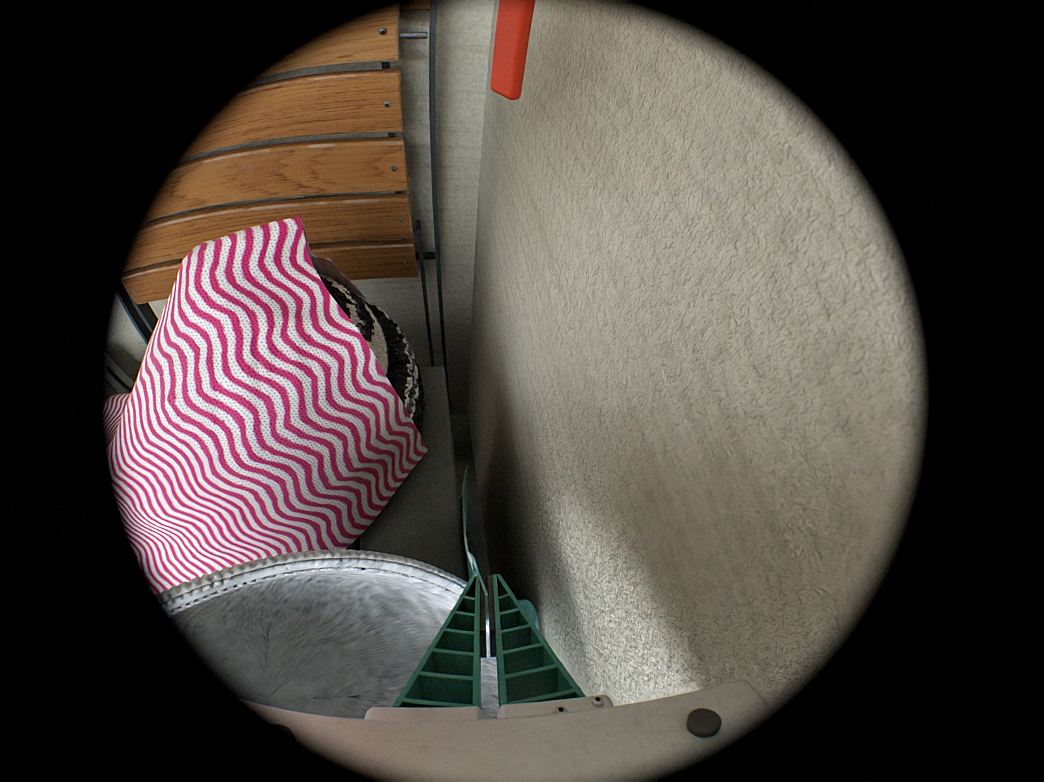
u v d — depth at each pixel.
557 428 0.207
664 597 0.112
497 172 0.298
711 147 0.074
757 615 0.074
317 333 0.191
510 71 0.115
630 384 0.123
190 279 0.159
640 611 0.128
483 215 0.389
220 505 0.191
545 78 0.165
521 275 0.254
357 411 0.212
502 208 0.292
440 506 0.276
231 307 0.168
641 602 0.127
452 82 0.301
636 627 0.132
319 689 0.199
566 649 0.229
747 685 0.059
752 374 0.073
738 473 0.079
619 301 0.125
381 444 0.232
